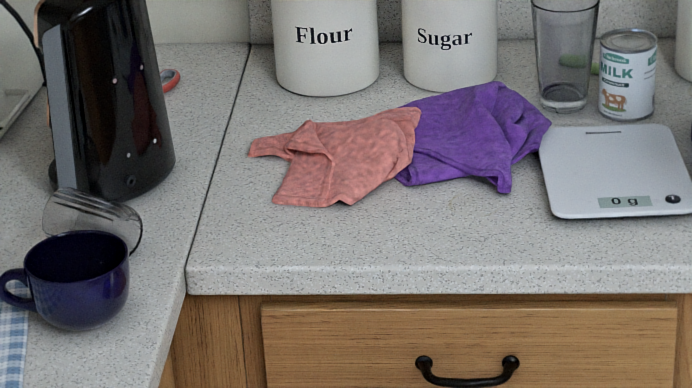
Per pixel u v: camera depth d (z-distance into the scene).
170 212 1.903
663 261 1.751
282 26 2.133
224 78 2.229
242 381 1.901
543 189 1.906
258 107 2.142
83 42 1.819
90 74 1.837
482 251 1.788
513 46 2.274
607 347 1.817
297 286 1.790
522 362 1.836
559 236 1.808
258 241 1.833
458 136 1.981
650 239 1.793
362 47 2.142
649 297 1.805
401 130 1.955
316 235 1.838
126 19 1.849
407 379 1.859
